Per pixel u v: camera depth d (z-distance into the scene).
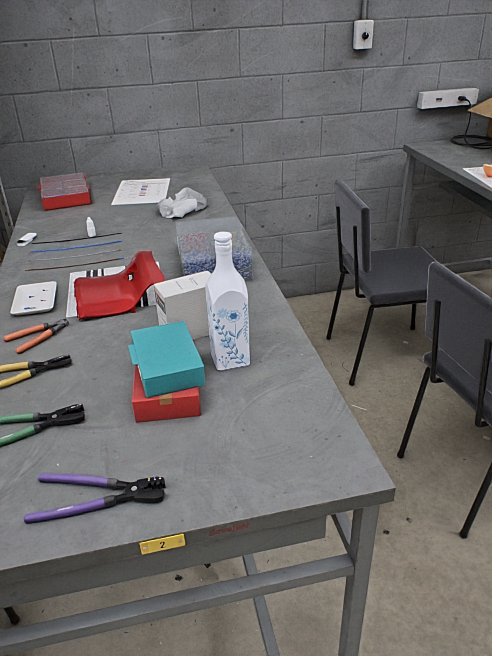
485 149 2.629
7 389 1.209
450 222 3.182
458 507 1.927
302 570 1.064
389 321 2.954
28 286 1.590
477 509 1.753
